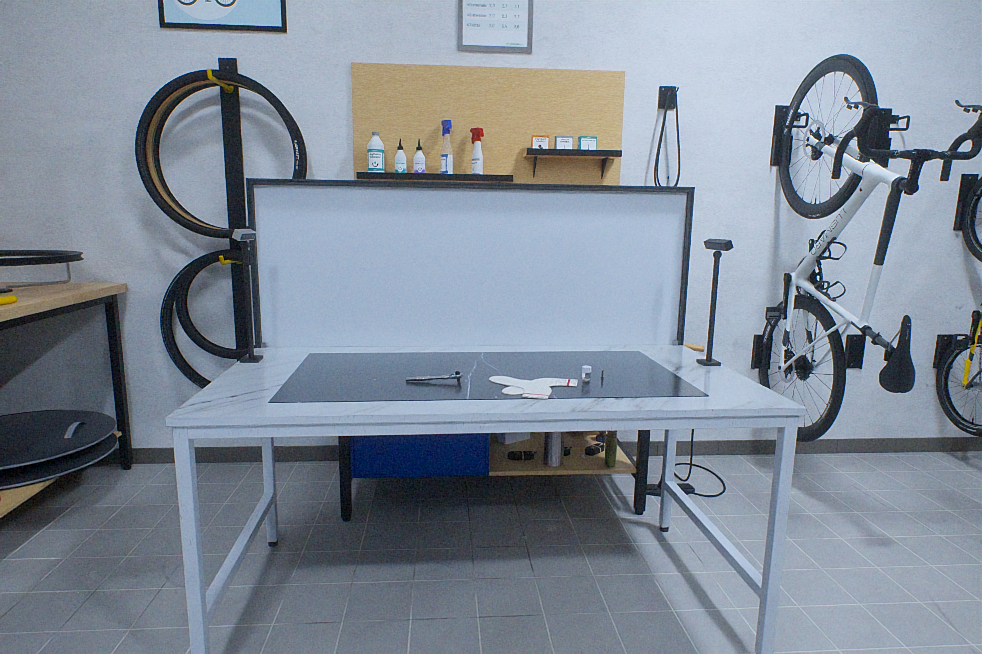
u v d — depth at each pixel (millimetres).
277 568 2196
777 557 1693
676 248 2323
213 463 3105
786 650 1814
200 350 3016
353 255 2212
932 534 2501
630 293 2337
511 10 2828
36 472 2460
